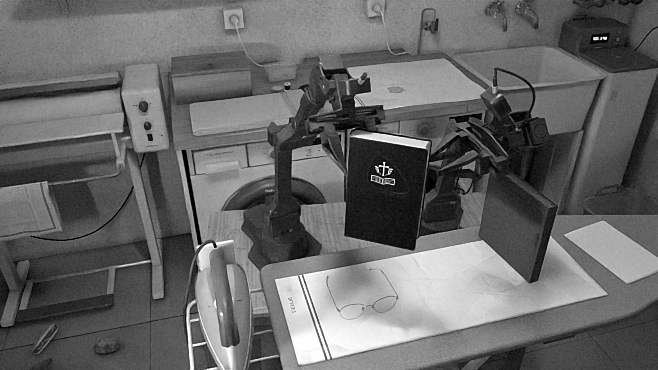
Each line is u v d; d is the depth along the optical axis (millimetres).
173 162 2676
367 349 1078
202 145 1918
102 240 2799
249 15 2401
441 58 2557
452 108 2119
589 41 2713
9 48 2209
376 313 1160
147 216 2474
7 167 2465
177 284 2586
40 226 2044
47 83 2086
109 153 2563
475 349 1080
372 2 2474
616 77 2546
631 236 1376
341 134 2107
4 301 2494
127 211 2750
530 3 2740
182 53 2410
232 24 2358
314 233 1687
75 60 2303
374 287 1226
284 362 1058
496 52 2774
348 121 1014
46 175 2535
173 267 2688
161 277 2562
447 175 989
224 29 2404
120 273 2652
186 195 2029
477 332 1116
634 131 2764
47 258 2749
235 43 2450
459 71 2413
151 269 2676
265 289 1229
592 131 2704
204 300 1126
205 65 2142
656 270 1264
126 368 2178
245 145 2026
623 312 1158
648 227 1407
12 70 2256
